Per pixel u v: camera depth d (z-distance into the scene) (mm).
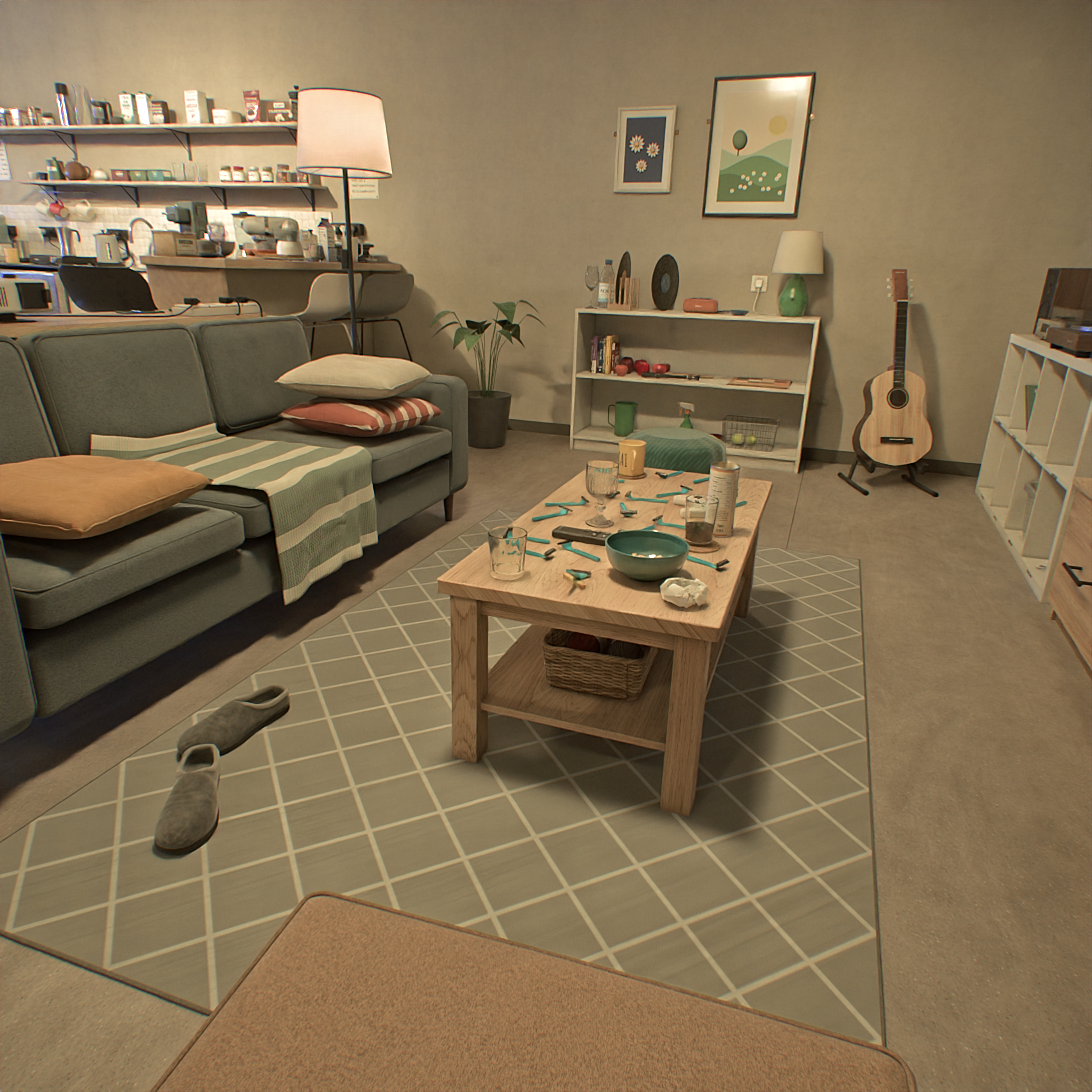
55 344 2127
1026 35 3653
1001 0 3647
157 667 2050
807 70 3975
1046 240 3855
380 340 5251
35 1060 1061
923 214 3991
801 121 4036
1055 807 1622
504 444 4657
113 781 1598
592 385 4823
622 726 1584
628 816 1538
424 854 1424
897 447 3928
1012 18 3652
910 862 1455
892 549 3106
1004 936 1303
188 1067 650
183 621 1868
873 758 1760
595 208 4521
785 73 4010
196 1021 1115
